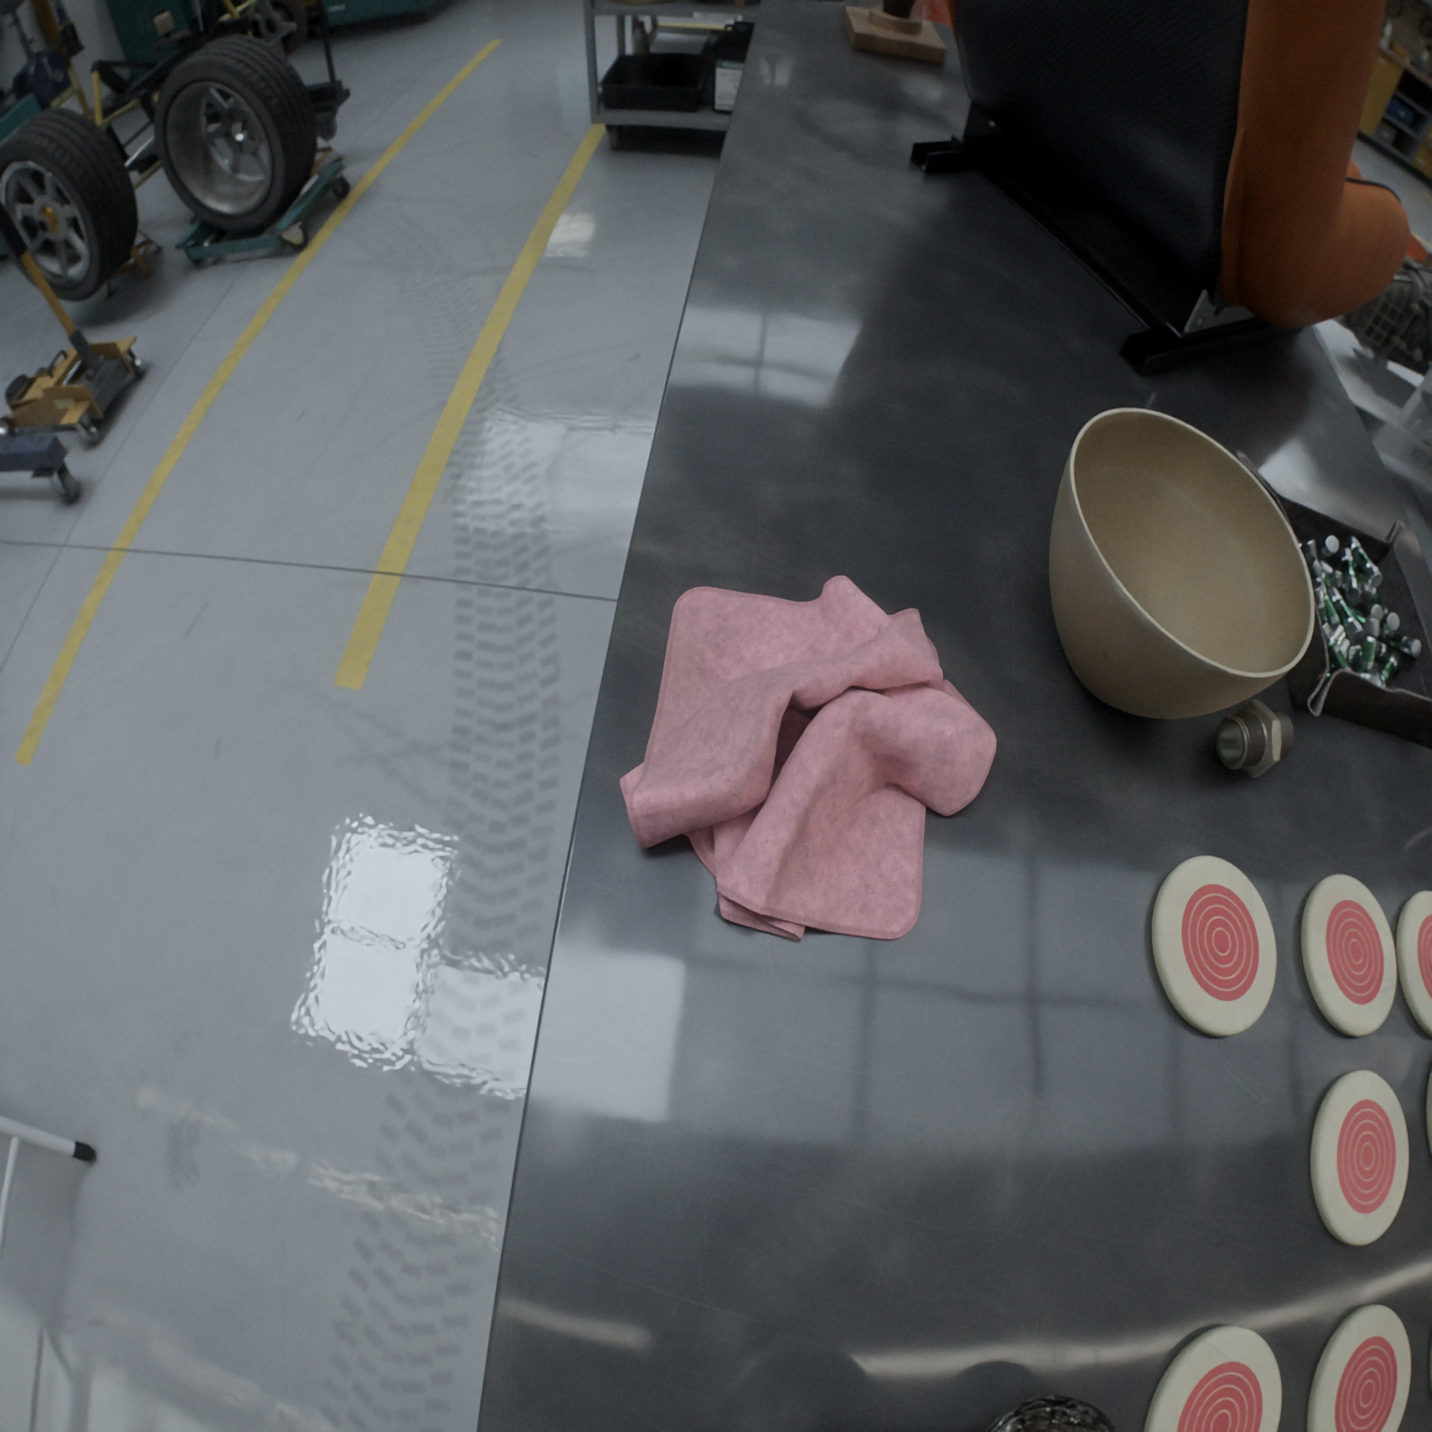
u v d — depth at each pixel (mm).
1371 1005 337
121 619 1381
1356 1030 332
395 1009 1062
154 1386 737
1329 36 285
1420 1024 333
